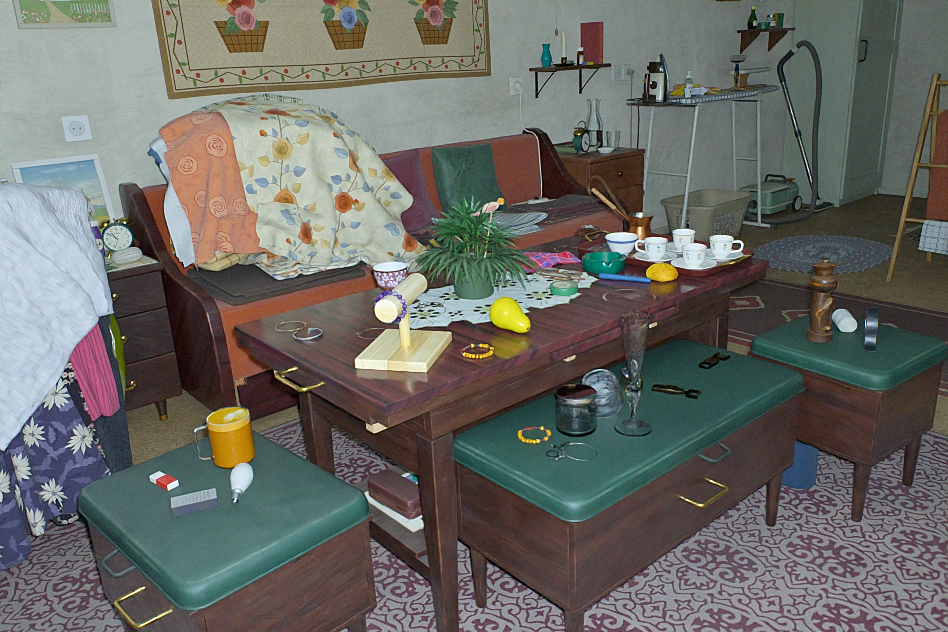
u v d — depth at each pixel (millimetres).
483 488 1542
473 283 1820
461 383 1414
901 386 1853
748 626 1612
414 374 1433
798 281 3864
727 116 5142
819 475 2150
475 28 3639
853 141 5360
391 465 2312
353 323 1722
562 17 3995
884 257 4178
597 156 3838
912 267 3999
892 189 5773
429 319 1722
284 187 2439
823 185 5495
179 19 2779
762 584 1734
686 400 1677
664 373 1816
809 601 1675
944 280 3769
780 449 1821
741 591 1715
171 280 2555
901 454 2235
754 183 5537
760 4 5113
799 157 5578
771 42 5250
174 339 2683
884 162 5735
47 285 1747
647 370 1840
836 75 5246
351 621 1428
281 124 2415
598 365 1729
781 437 1811
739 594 1706
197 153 2325
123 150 2762
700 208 4461
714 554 1842
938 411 2487
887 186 5806
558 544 1403
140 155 2803
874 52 5264
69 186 2646
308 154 2452
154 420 2696
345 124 2701
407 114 3508
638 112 4132
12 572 1904
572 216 3432
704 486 1624
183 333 2593
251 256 2618
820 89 5174
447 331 1645
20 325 1704
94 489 1448
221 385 2443
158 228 2658
